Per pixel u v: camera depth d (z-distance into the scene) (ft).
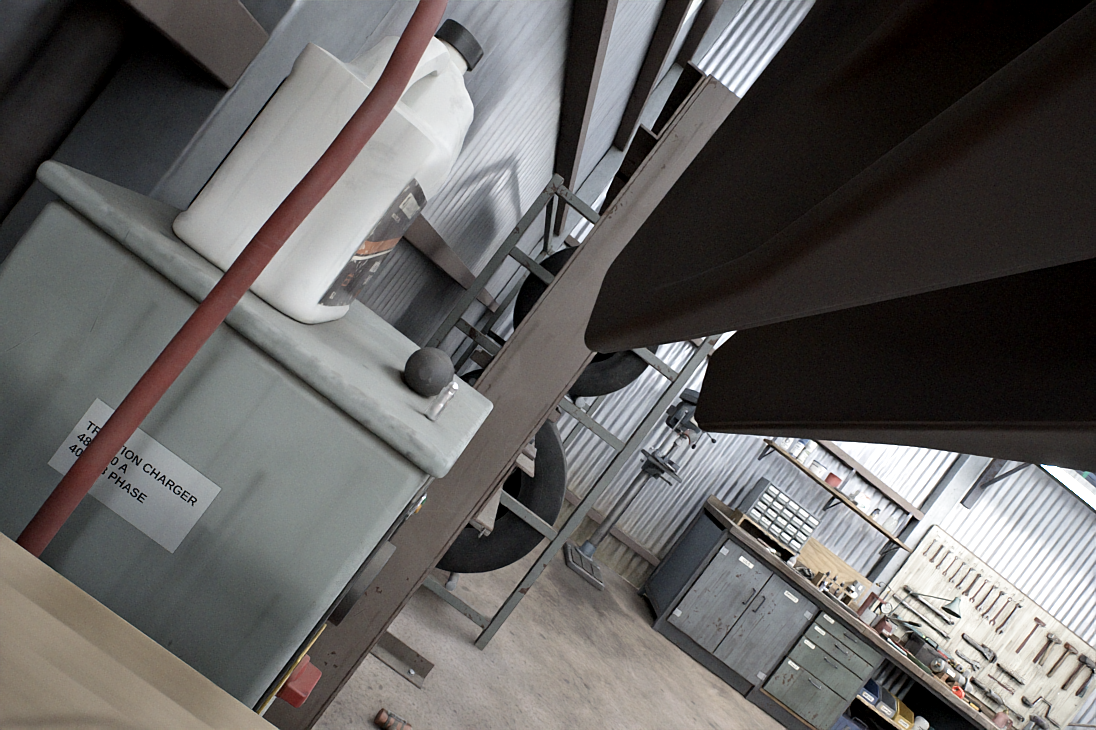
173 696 0.726
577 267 3.941
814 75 0.216
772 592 14.590
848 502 16.245
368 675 6.089
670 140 3.937
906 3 0.177
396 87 1.223
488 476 3.966
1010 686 17.217
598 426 8.028
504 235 10.885
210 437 1.531
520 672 8.271
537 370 3.955
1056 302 0.214
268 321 1.515
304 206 1.218
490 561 8.213
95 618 0.747
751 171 0.218
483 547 8.183
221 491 1.538
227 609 1.549
